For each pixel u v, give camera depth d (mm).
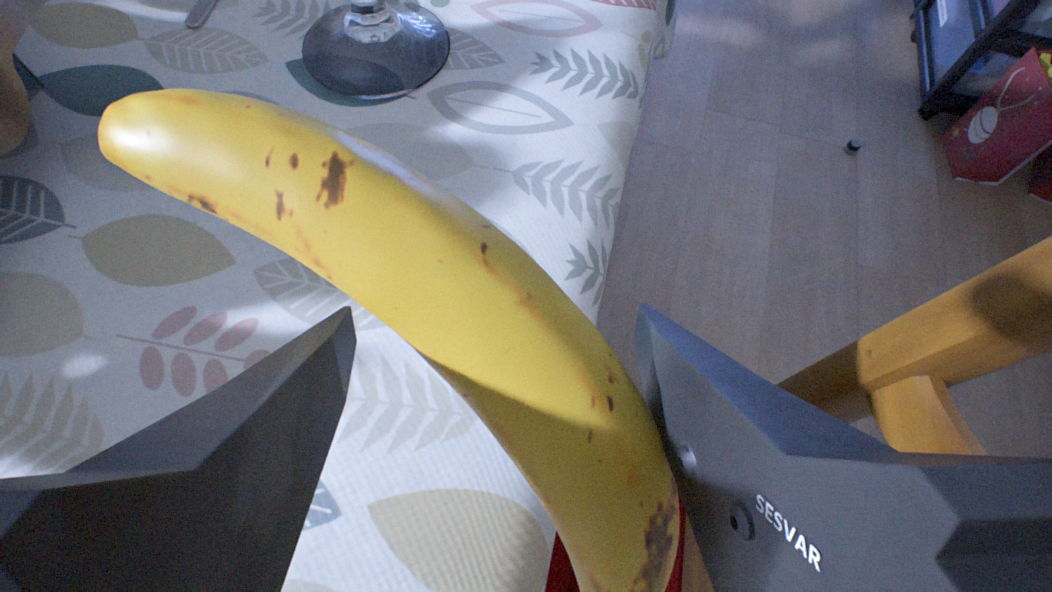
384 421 218
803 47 1533
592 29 335
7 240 251
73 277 244
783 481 75
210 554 74
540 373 106
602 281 264
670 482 112
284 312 240
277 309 241
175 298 241
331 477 208
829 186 1299
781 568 77
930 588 52
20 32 215
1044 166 1307
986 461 57
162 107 110
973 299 261
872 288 1171
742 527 84
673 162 1312
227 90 301
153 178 114
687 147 1337
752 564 84
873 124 1403
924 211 1276
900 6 1642
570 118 299
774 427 80
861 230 1242
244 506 82
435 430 217
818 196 1283
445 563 195
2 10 212
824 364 366
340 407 115
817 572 70
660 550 110
